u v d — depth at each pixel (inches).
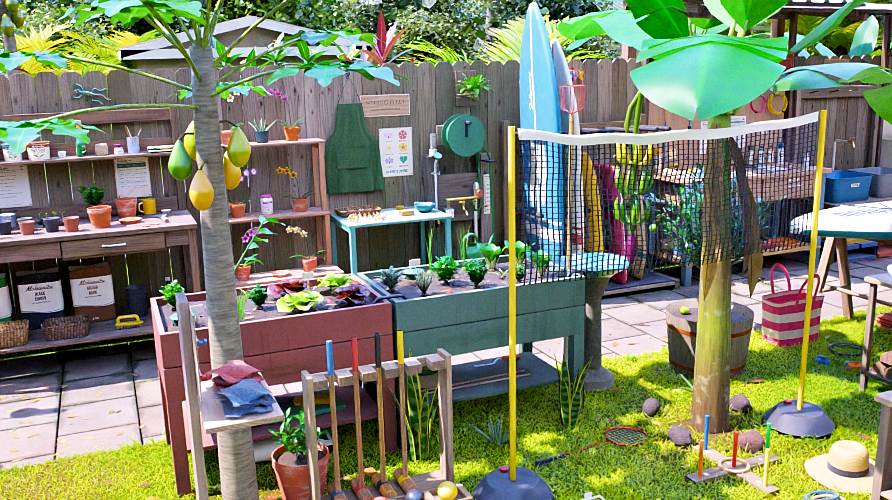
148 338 218.58
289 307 143.86
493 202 251.61
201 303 152.55
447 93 238.50
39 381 190.53
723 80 100.72
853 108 303.58
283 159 223.49
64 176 202.67
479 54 680.65
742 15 137.61
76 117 199.23
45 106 197.83
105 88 201.56
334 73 94.26
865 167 312.17
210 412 100.78
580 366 164.79
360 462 131.43
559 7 679.27
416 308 147.75
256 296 146.01
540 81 228.63
